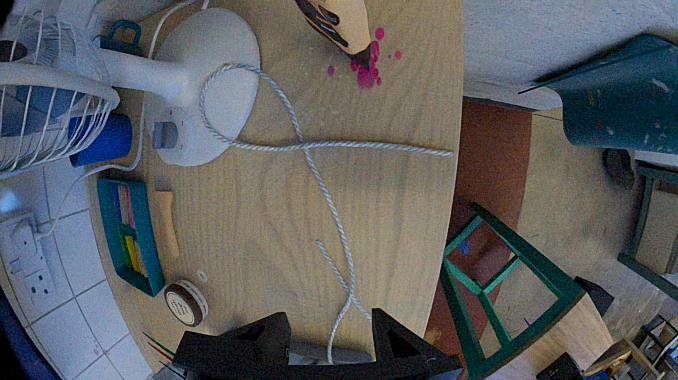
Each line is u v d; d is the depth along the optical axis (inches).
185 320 10.85
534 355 13.70
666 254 23.90
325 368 2.34
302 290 10.83
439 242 9.79
